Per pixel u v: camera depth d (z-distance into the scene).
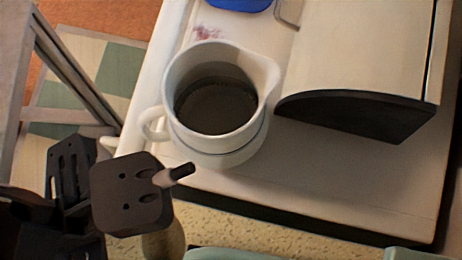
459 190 0.761
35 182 1.662
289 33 0.814
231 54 0.624
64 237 0.370
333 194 0.760
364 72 0.640
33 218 0.350
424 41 0.631
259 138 0.679
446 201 0.807
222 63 0.660
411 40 0.633
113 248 0.738
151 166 0.348
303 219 0.810
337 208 0.755
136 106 0.795
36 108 1.568
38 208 0.351
